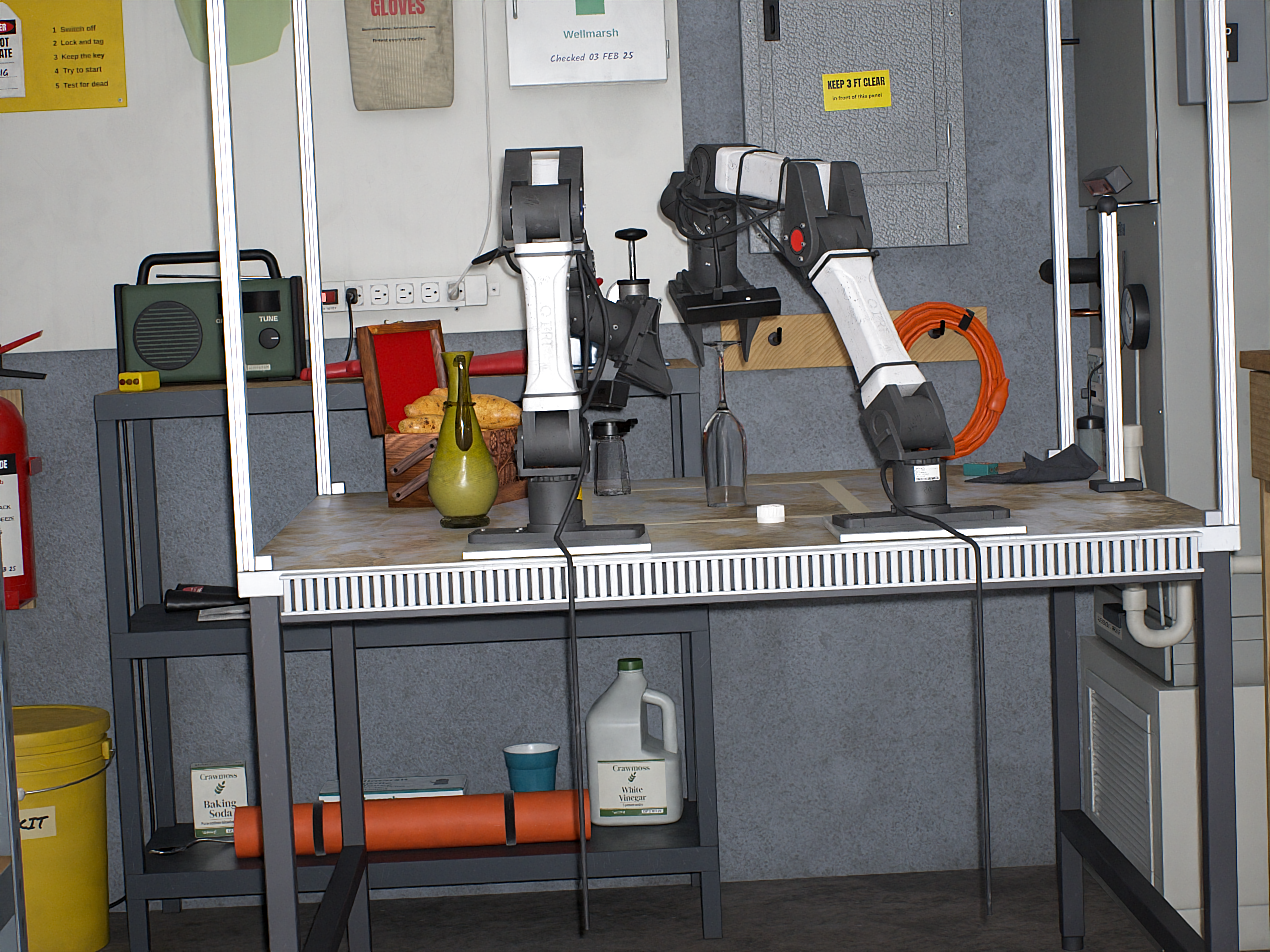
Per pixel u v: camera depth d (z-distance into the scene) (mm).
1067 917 4052
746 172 3358
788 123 4406
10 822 2528
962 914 4310
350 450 4529
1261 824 3995
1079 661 4600
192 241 4474
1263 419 3794
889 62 4404
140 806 4188
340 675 3992
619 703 4386
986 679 4597
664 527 3295
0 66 4400
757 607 4574
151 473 4490
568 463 3130
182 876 4184
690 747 4558
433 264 4491
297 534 3411
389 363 3797
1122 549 3001
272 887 3043
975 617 4588
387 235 4484
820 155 4412
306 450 4526
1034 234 4539
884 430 3121
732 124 4507
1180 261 3953
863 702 4593
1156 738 4003
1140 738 4123
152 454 4491
